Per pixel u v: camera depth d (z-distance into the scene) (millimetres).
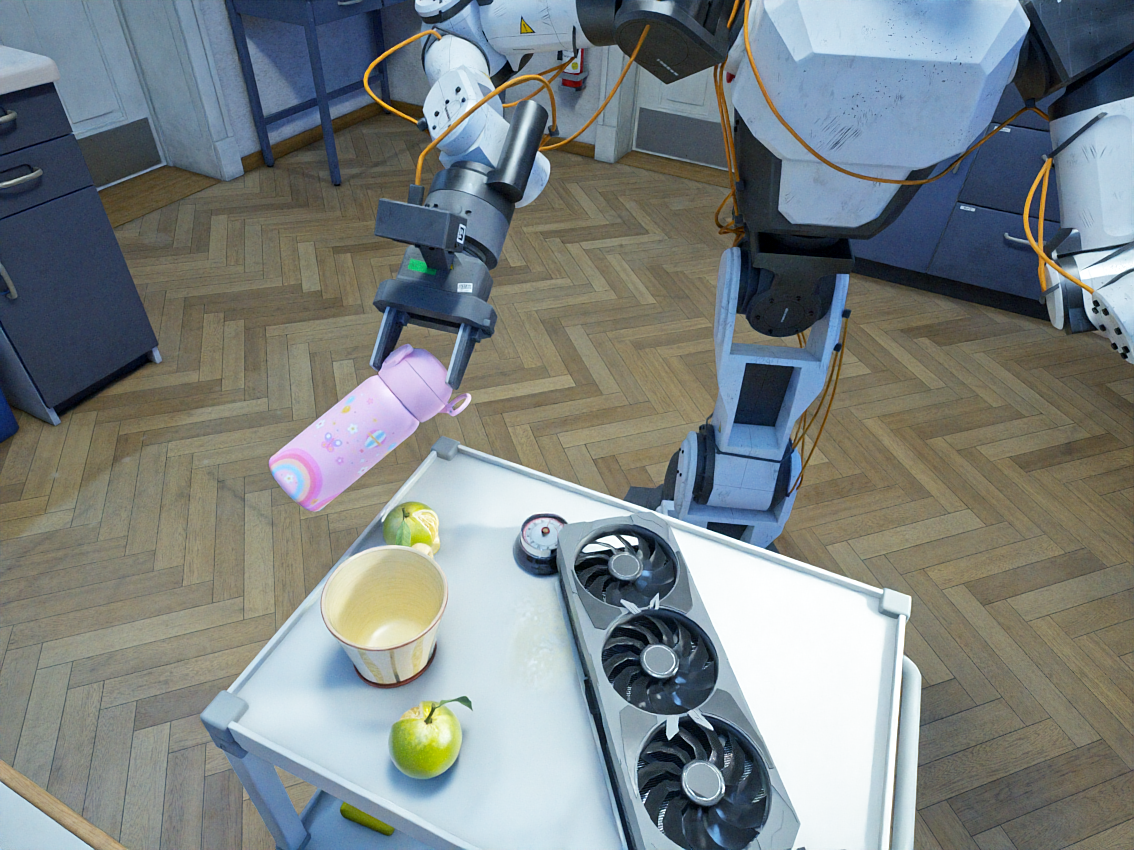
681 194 3673
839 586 793
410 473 2083
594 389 2421
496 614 746
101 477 2019
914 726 755
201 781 1421
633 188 3704
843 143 773
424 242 614
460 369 689
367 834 865
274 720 652
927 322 2839
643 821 534
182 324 2599
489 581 777
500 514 850
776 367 1110
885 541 1970
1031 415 2420
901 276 3039
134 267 2883
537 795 613
